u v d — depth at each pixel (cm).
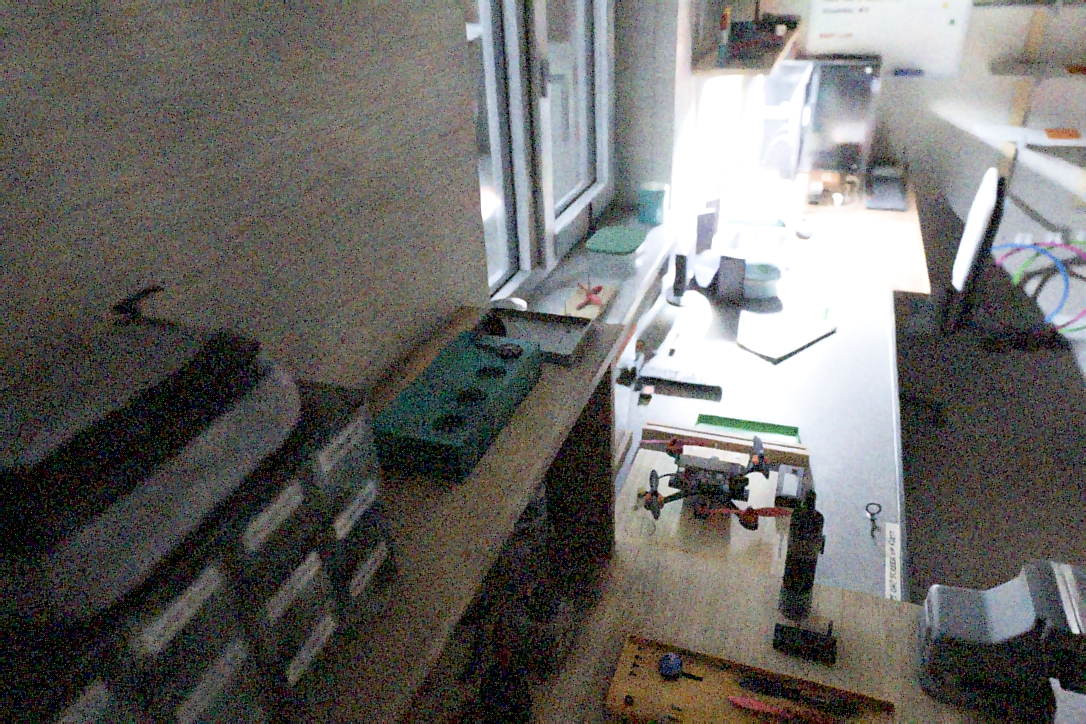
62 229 44.0
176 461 35.7
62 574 30.0
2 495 29.7
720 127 279.7
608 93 194.5
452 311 92.6
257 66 56.8
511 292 156.3
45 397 35.7
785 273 220.4
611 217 209.9
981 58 297.5
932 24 297.1
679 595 96.0
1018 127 296.9
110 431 33.1
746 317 195.0
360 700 45.5
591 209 189.2
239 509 37.6
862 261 227.6
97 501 31.8
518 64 145.2
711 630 91.0
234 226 56.7
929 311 258.4
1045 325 333.3
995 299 336.9
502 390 68.9
